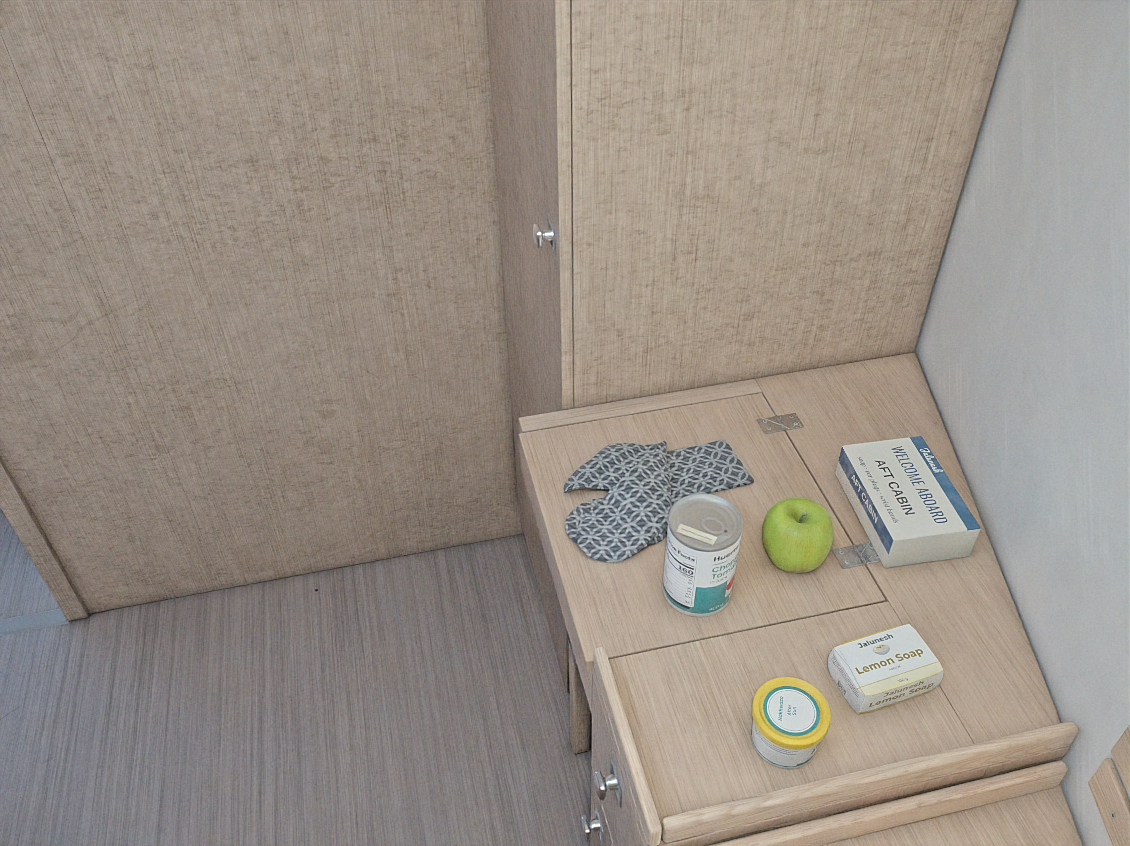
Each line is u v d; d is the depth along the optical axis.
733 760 0.898
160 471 1.771
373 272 1.598
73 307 1.517
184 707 1.808
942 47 1.045
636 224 1.105
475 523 2.057
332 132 1.426
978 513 1.120
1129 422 0.816
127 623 1.952
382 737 1.756
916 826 0.894
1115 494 0.837
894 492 1.081
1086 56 0.892
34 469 1.704
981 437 1.124
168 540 1.889
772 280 1.205
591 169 1.046
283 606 1.978
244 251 1.520
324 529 1.966
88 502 1.781
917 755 0.898
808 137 1.081
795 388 1.290
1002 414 1.067
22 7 1.228
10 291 1.475
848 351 1.318
